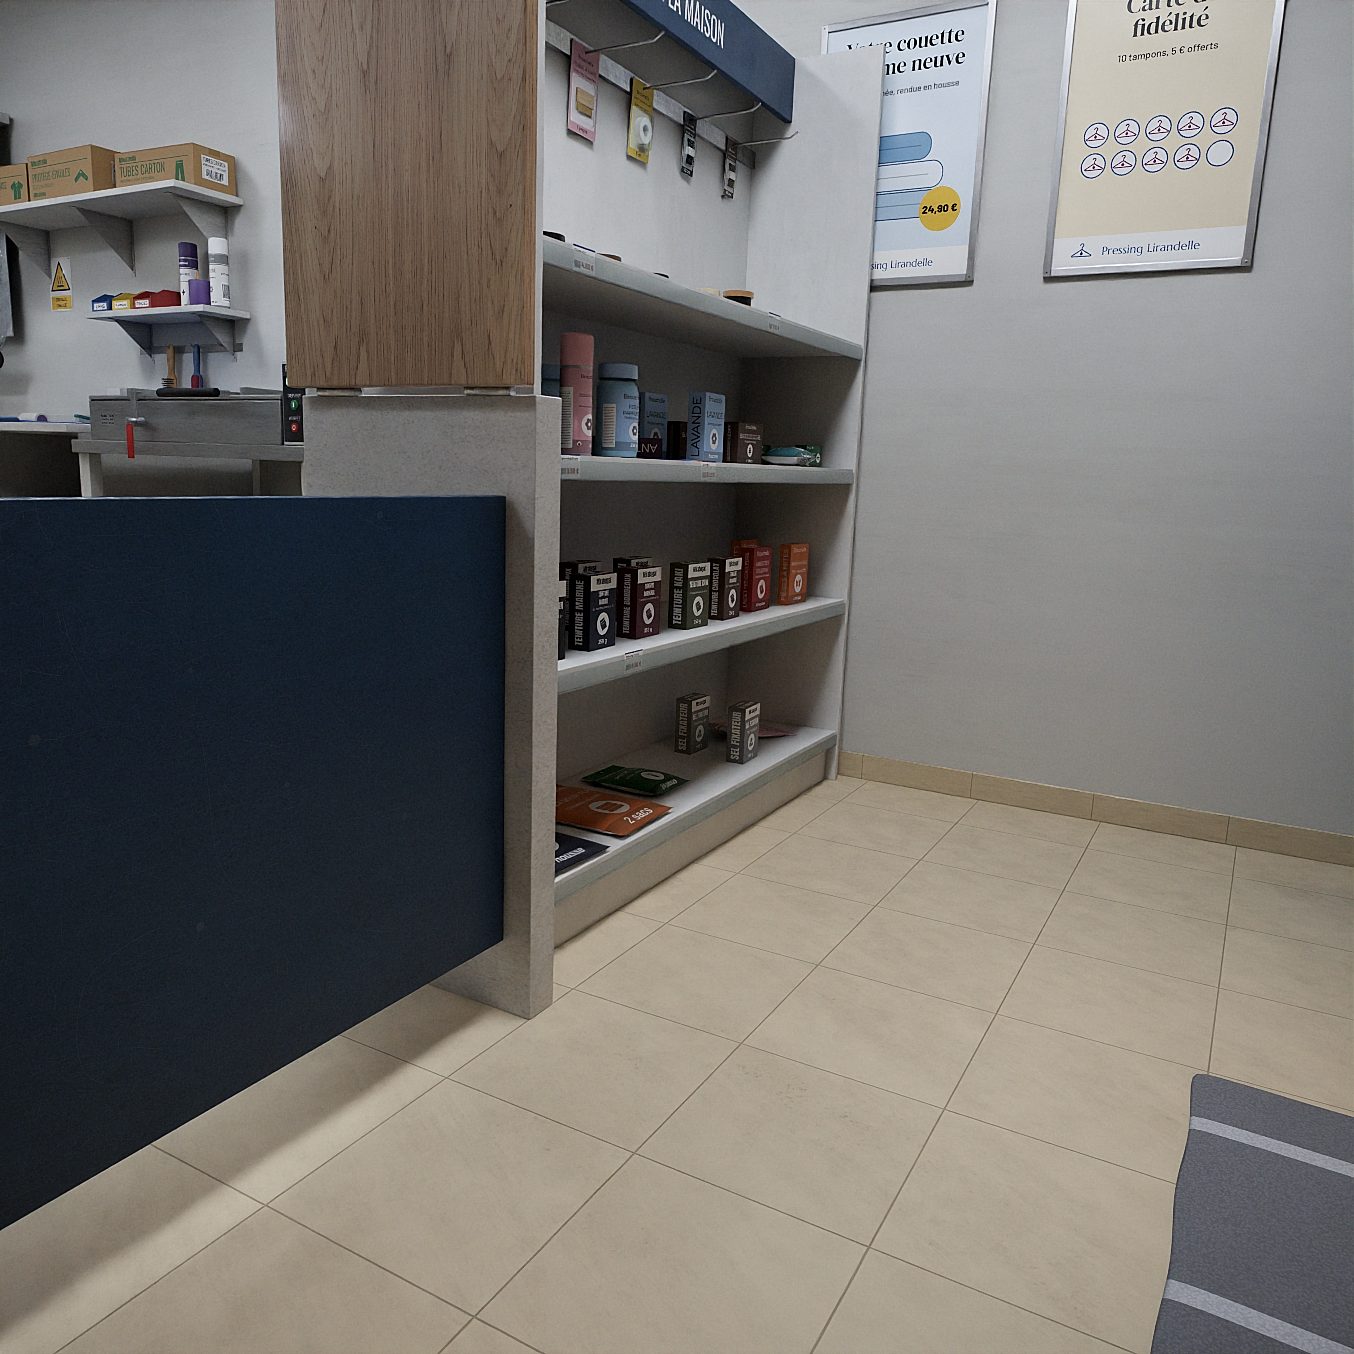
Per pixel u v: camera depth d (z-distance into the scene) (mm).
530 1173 1251
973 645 2729
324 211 1521
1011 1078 1486
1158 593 2496
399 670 1324
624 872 2014
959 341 2635
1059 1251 1155
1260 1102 1436
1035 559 2622
